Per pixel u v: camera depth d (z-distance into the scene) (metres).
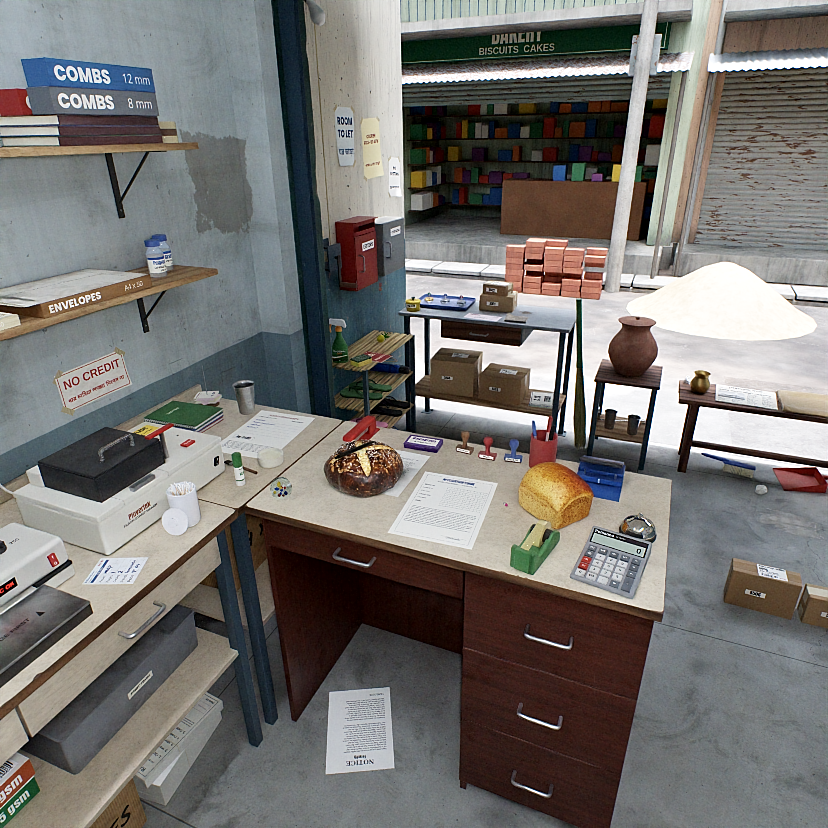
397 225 3.332
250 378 2.517
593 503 1.552
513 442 1.719
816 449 4.151
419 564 1.443
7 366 1.562
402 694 2.066
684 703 2.019
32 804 1.327
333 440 1.889
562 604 1.323
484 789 1.698
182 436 1.678
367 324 3.464
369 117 3.113
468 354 3.720
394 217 3.385
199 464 1.609
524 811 1.706
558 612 1.336
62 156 1.609
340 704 2.033
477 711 1.576
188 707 1.547
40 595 1.219
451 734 1.927
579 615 1.317
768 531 2.869
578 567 1.304
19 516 1.534
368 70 3.029
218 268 2.234
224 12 2.042
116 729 1.475
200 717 1.854
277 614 1.777
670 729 1.932
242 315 2.404
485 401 3.611
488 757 1.634
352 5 2.803
